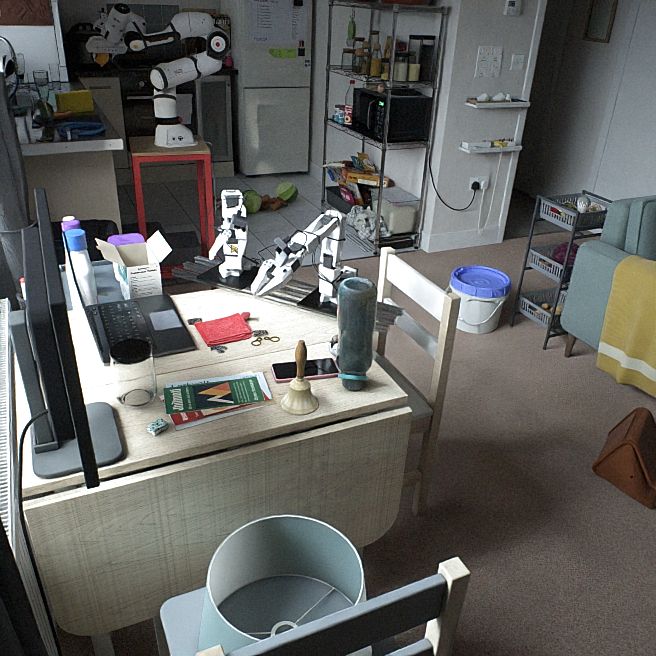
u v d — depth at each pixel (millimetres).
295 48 5126
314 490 1362
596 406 2674
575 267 2809
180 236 3539
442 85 3712
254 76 5095
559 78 4913
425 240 4156
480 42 3598
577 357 3033
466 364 2932
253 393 1351
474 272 3289
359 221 4154
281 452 1266
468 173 4008
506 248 4298
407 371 2856
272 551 1242
